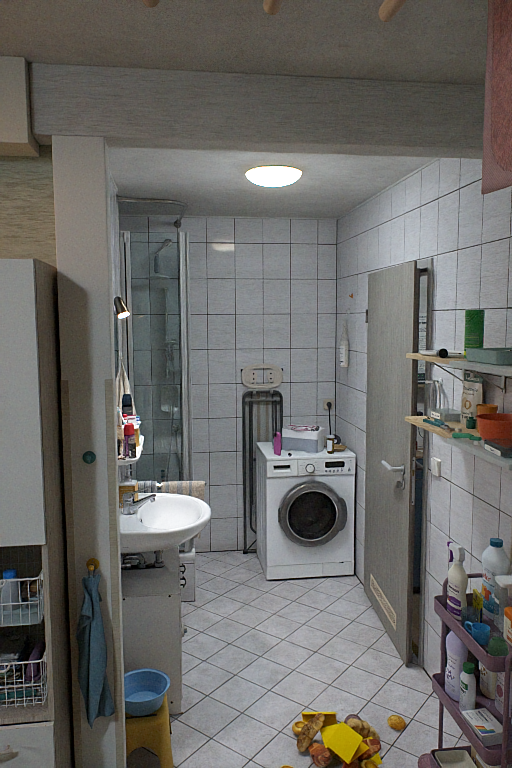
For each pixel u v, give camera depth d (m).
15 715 1.719
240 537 4.596
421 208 2.959
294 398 4.541
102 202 1.798
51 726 1.705
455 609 2.144
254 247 4.385
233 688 2.889
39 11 1.449
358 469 4.050
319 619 3.545
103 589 1.918
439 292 2.778
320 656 3.158
